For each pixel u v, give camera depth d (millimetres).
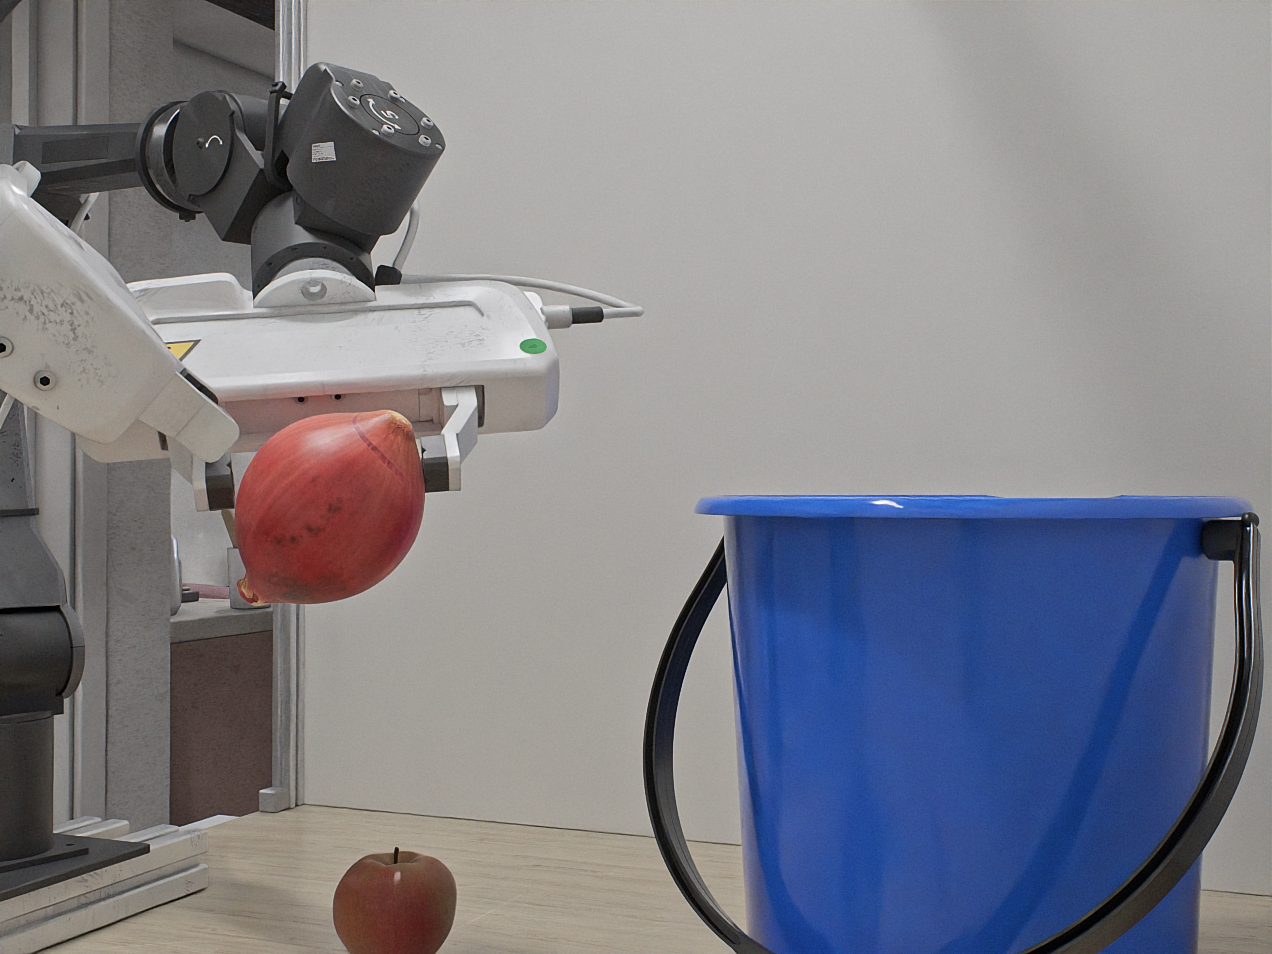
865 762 673
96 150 819
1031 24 1078
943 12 1102
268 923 947
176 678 1956
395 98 705
